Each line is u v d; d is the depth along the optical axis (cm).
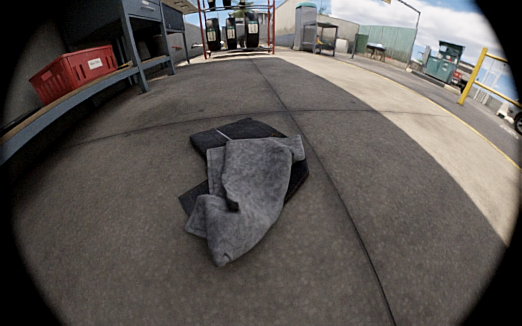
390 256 15.0
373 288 12.4
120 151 34.8
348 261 15.8
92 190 23.7
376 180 25.9
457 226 14.7
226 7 175.4
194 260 16.6
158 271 14.7
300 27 324.0
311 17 302.2
